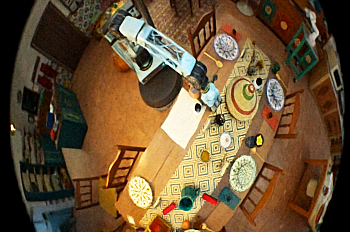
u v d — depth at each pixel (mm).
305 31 580
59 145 1354
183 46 1817
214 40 923
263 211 1193
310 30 523
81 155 1995
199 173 828
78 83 2341
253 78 834
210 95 617
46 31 884
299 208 658
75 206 1911
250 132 791
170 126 917
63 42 1659
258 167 736
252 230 1174
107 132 1890
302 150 1122
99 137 1920
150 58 1087
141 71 1086
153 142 927
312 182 674
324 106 751
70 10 1335
